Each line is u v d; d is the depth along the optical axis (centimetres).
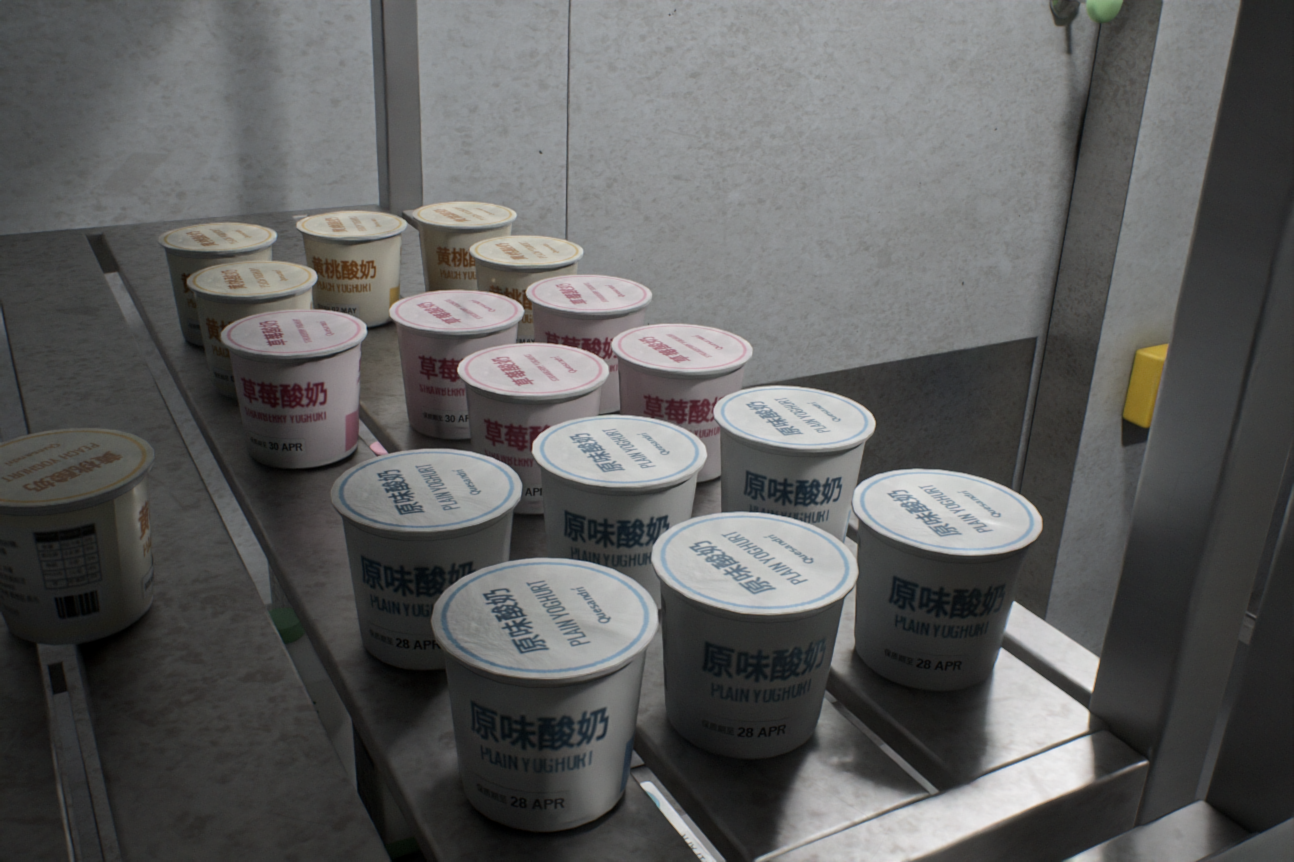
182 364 71.8
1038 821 39.8
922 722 43.3
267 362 56.8
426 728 41.8
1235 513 38.7
